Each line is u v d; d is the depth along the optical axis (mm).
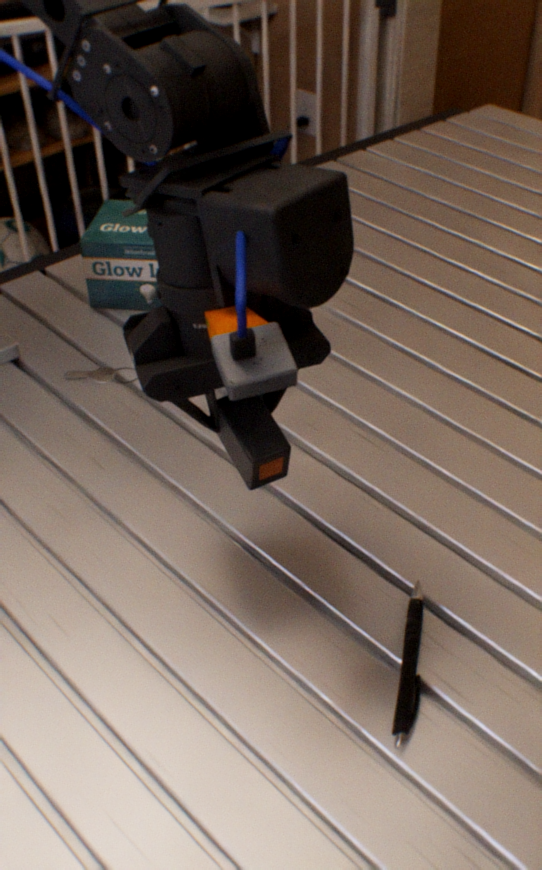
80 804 539
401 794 541
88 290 958
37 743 572
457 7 2312
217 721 597
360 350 905
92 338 929
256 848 517
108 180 2801
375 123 2115
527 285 997
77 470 774
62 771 557
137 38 482
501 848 513
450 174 1226
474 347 916
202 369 537
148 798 542
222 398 588
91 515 732
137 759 572
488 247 1067
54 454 790
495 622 641
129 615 652
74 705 595
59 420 827
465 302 977
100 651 628
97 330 941
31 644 647
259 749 568
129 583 676
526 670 611
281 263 464
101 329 942
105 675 612
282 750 566
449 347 906
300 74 2233
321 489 751
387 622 644
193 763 560
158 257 533
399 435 802
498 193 1179
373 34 1923
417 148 1303
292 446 793
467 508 731
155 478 782
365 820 529
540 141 1315
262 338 476
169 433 810
